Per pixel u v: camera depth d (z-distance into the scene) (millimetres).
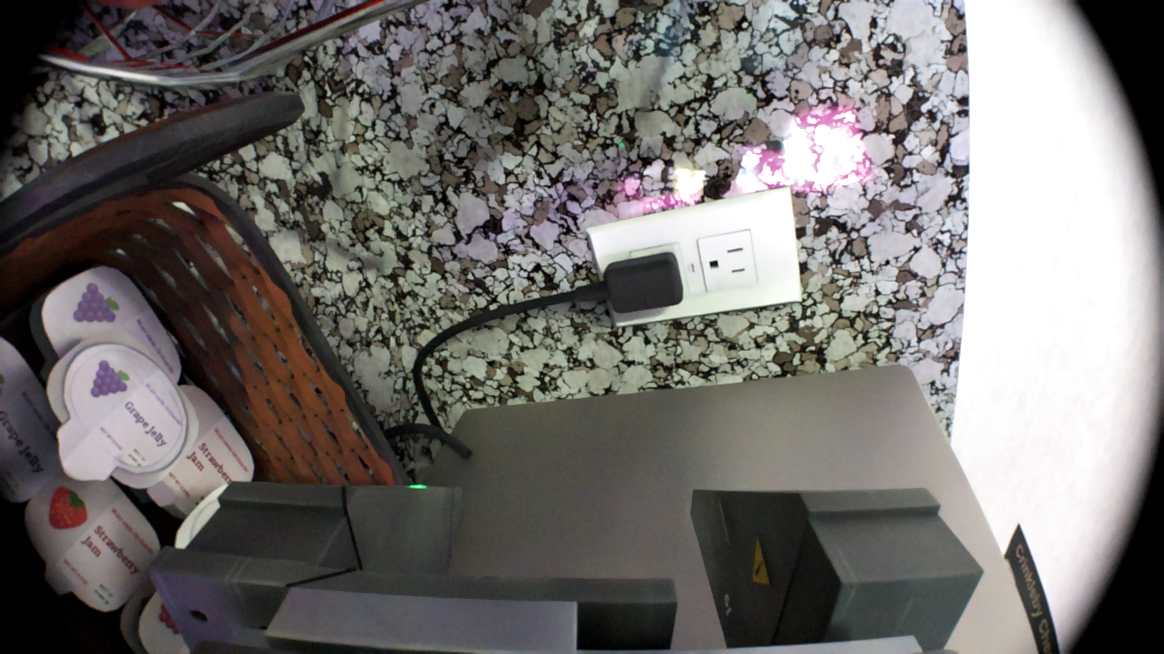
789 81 244
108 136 194
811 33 231
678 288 289
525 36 259
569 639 62
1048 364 305
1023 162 251
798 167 265
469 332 367
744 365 333
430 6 260
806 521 86
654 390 359
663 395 326
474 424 358
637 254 302
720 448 273
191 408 177
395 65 280
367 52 279
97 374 147
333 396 199
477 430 351
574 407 341
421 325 373
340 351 313
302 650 61
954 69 224
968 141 238
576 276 326
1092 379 302
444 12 261
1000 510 374
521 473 300
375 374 339
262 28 280
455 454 334
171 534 194
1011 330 300
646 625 69
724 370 339
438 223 327
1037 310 290
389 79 285
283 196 286
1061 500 356
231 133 80
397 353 363
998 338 305
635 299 297
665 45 248
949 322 288
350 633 62
